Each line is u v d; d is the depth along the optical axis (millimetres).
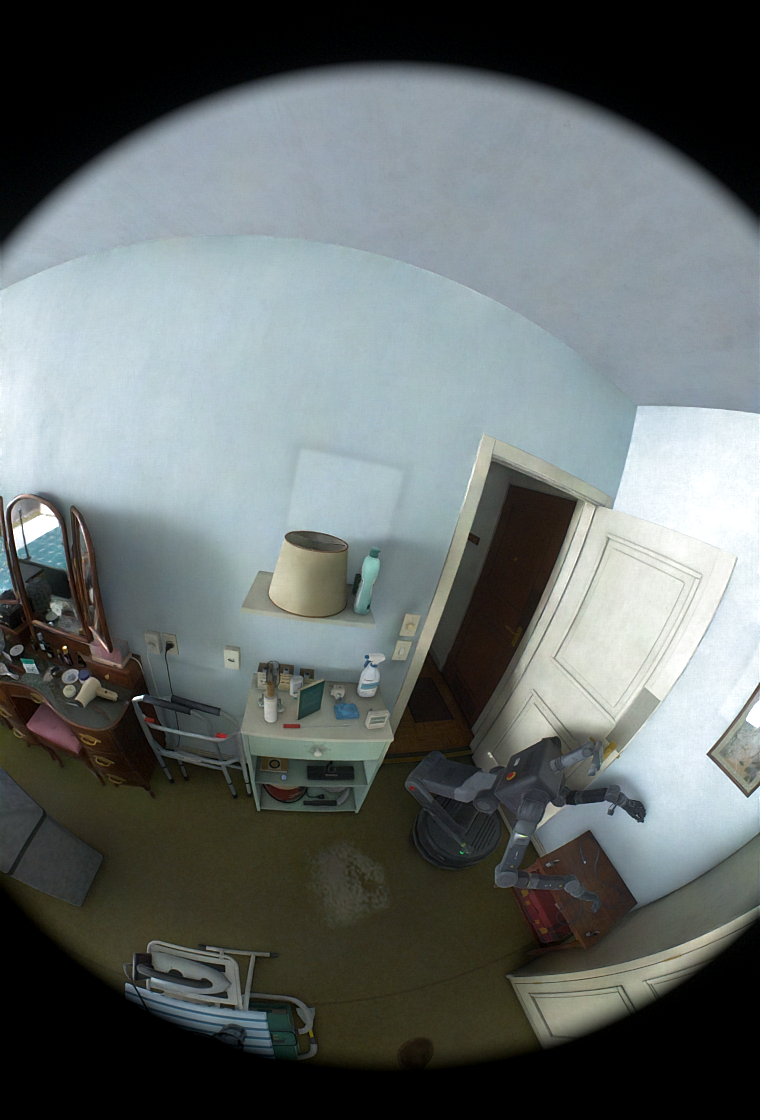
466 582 2897
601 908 488
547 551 1889
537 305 773
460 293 818
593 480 1278
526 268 585
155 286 531
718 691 648
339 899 842
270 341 773
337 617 921
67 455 674
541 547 1952
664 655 869
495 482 2618
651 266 305
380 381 919
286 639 1229
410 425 1006
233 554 1037
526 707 1619
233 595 1098
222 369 770
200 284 595
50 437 608
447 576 1273
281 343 786
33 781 525
